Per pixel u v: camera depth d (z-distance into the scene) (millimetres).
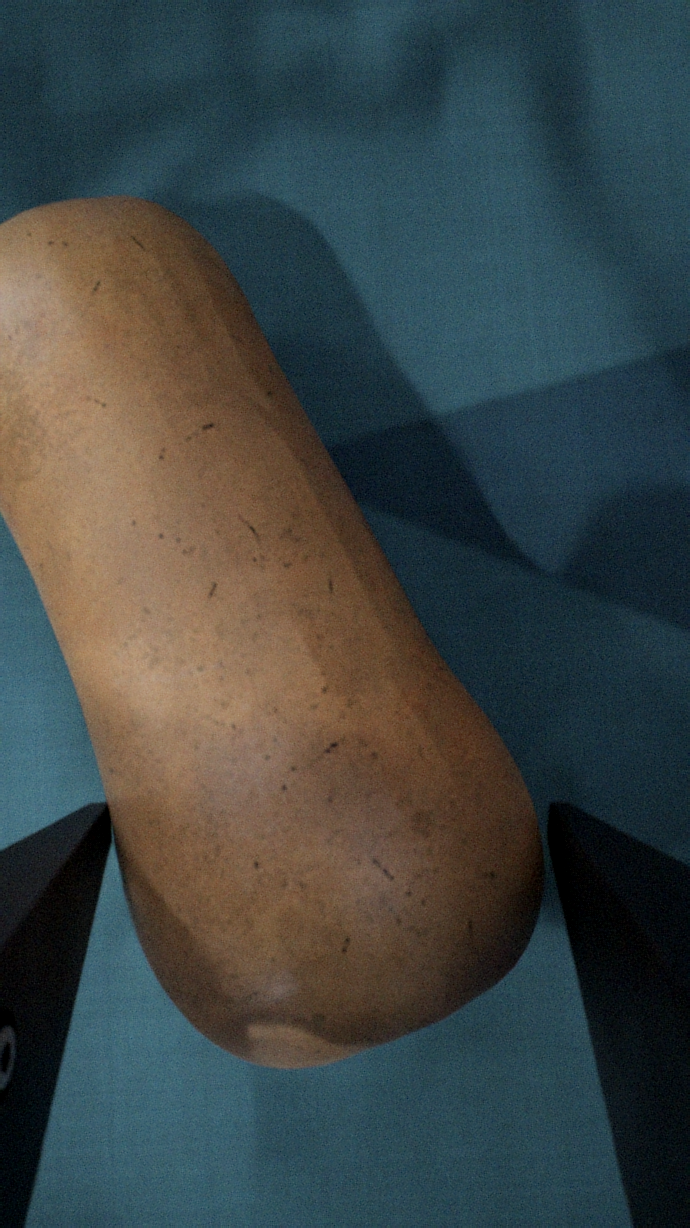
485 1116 162
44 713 171
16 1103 95
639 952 96
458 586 171
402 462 174
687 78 180
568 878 125
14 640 173
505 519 172
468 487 173
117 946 167
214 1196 162
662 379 174
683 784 167
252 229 179
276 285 178
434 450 174
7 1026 91
